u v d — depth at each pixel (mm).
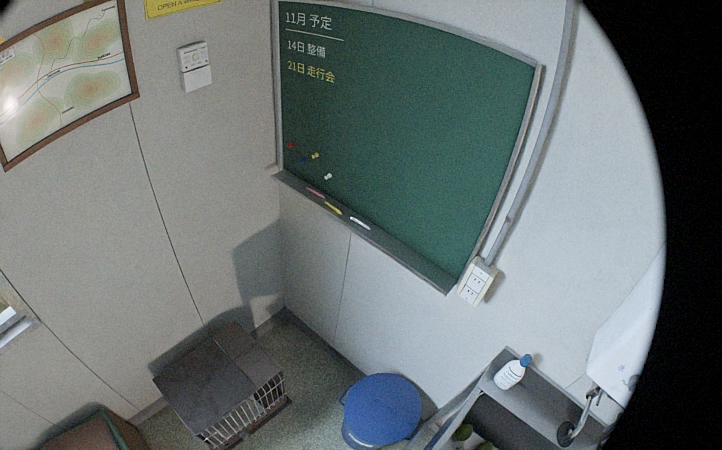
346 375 1730
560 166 500
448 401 1165
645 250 373
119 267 972
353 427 1165
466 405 786
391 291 1131
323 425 1532
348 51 742
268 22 871
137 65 686
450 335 1001
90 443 975
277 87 998
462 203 734
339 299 1422
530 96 468
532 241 632
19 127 525
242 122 1035
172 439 1445
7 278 665
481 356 926
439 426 1324
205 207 1119
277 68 950
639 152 323
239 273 1448
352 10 658
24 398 836
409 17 565
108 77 641
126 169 829
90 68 592
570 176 489
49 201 690
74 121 632
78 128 661
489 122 577
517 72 467
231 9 765
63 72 544
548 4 334
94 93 637
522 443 749
